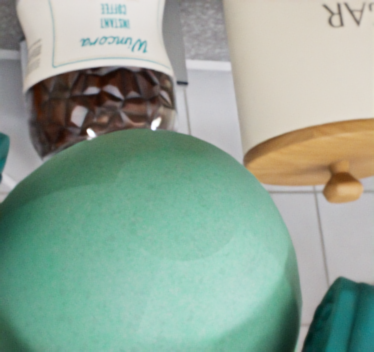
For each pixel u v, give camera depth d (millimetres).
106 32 548
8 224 169
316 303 804
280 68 577
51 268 158
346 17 574
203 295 154
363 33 573
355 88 564
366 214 845
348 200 604
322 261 816
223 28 756
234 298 157
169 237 153
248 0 597
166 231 153
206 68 817
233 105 819
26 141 740
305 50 572
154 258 152
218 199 157
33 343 161
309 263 811
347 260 826
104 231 154
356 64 568
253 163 590
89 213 156
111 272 153
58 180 164
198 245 153
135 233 153
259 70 586
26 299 161
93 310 155
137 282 152
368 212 847
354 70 567
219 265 155
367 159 605
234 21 608
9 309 164
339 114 561
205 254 154
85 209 157
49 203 162
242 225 158
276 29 581
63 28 551
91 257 154
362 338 161
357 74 566
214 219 155
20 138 738
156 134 167
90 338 156
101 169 160
